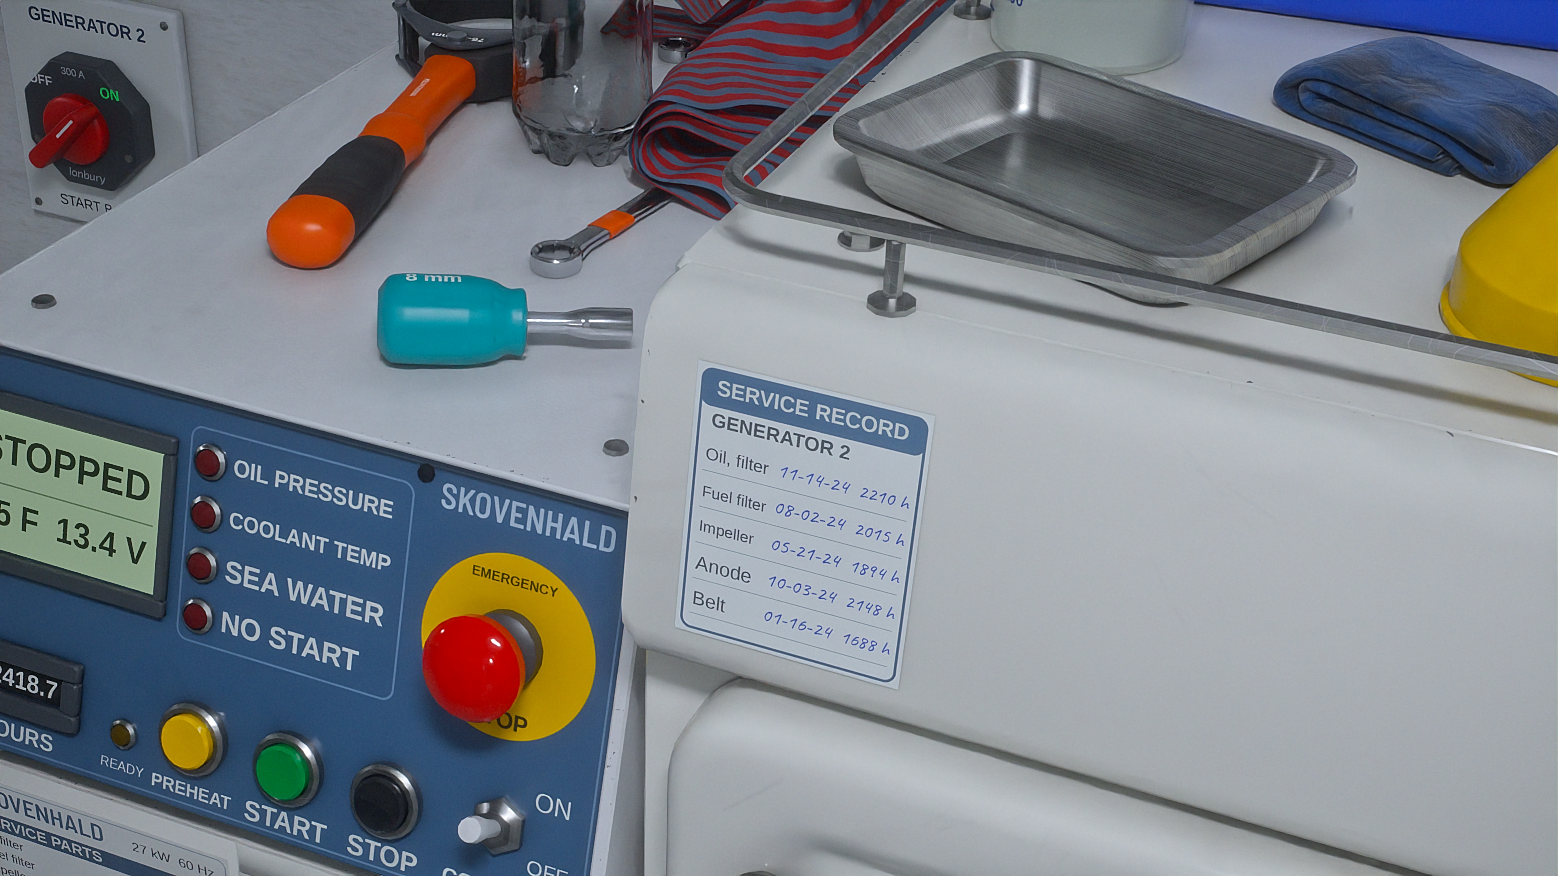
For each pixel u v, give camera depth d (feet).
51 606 2.903
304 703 2.786
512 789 2.699
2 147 5.740
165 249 3.049
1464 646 2.057
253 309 2.907
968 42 2.898
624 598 2.404
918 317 2.220
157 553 2.807
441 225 3.149
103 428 2.798
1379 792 2.138
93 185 5.526
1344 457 2.053
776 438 2.262
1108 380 2.134
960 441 2.185
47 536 2.877
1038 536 2.187
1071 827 2.250
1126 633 2.185
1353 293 2.302
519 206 3.214
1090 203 2.442
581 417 2.698
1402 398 2.112
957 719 2.293
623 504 2.533
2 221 5.866
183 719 2.827
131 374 2.748
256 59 5.280
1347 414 2.081
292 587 2.757
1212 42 2.931
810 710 2.385
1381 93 2.617
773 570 2.315
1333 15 2.997
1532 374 1.997
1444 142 2.564
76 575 2.870
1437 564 2.041
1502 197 2.226
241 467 2.748
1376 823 2.150
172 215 3.143
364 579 2.715
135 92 5.402
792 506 2.281
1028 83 2.626
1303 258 2.371
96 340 2.818
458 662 2.555
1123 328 2.215
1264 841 2.229
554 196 3.248
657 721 2.554
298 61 5.234
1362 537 2.060
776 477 2.277
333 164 3.108
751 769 2.368
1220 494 2.100
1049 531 2.181
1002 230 2.324
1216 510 2.106
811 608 2.313
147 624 2.851
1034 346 2.175
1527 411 2.099
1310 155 2.414
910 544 2.243
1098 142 2.572
